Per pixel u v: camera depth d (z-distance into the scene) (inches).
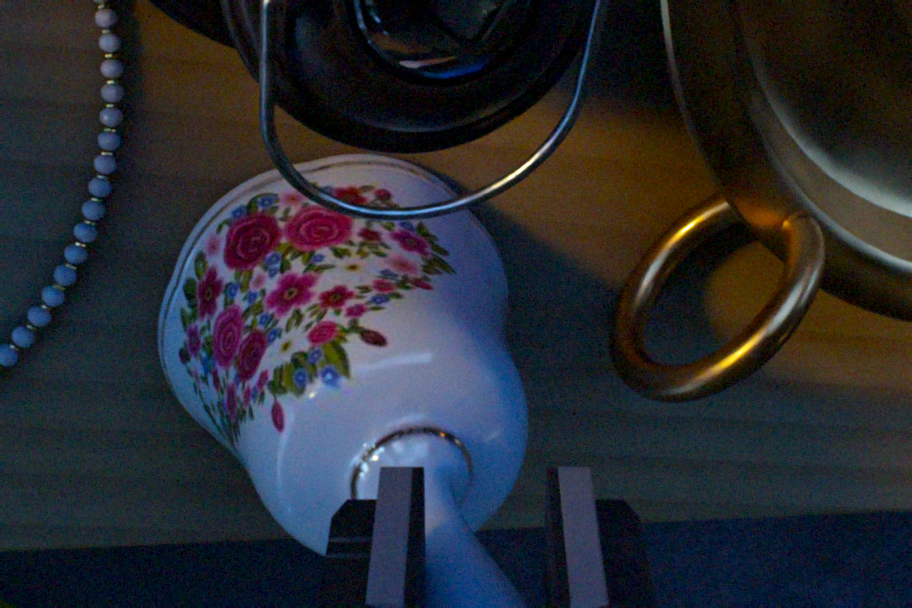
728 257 13.68
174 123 11.69
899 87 12.61
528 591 48.66
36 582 29.66
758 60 12.03
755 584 51.34
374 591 7.77
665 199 13.23
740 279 13.82
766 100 12.12
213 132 11.81
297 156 12.09
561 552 8.08
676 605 50.74
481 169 12.60
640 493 14.58
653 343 13.86
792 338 14.29
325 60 7.19
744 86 11.50
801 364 14.45
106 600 30.30
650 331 13.79
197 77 11.58
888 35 12.31
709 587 50.81
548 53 7.54
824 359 14.50
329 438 10.26
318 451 10.29
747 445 14.70
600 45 12.42
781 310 11.54
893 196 13.00
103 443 12.71
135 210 11.90
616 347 12.71
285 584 31.37
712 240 13.55
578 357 13.69
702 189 13.29
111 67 11.19
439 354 10.36
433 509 9.76
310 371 10.29
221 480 13.19
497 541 47.42
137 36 11.32
